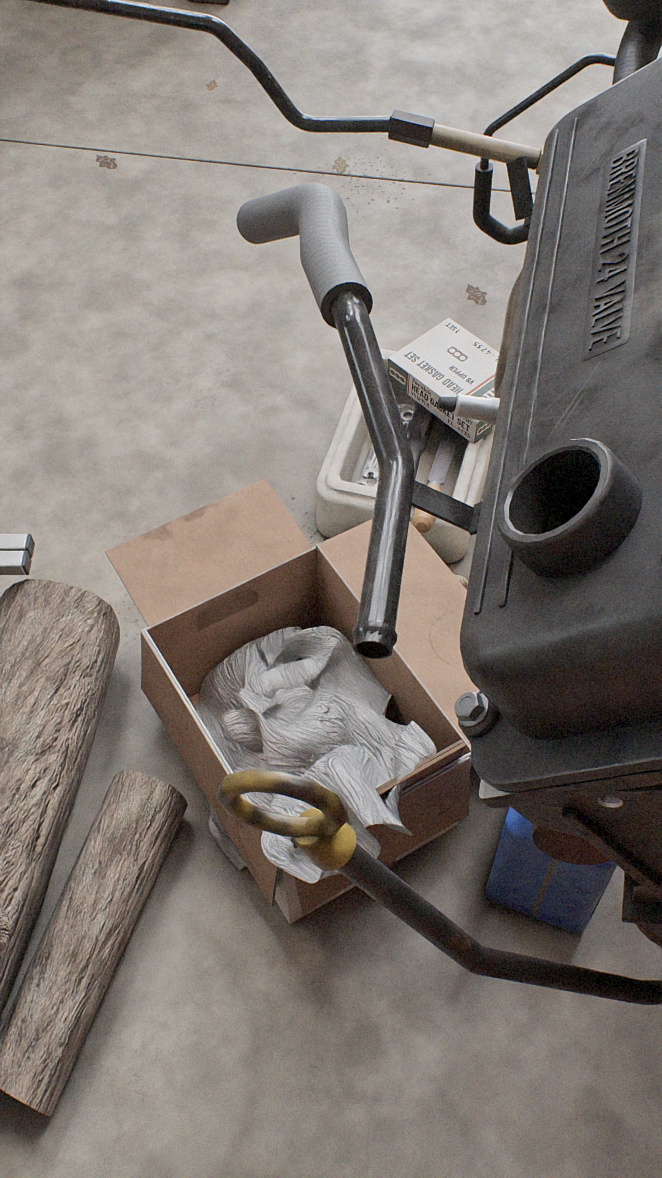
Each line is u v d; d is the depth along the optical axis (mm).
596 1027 1202
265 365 1776
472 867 1303
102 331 1823
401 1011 1212
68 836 1329
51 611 1327
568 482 384
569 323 441
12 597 1356
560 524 459
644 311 414
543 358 440
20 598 1343
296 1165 1129
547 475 382
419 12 2366
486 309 1846
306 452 1671
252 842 1169
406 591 1293
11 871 1171
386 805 1116
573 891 1162
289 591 1373
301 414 1715
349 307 479
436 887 1290
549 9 2367
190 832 1330
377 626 421
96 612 1350
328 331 1819
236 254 1930
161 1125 1151
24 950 1209
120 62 2268
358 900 1282
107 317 1842
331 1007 1215
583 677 354
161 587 1297
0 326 1832
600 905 1276
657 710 358
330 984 1229
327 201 535
